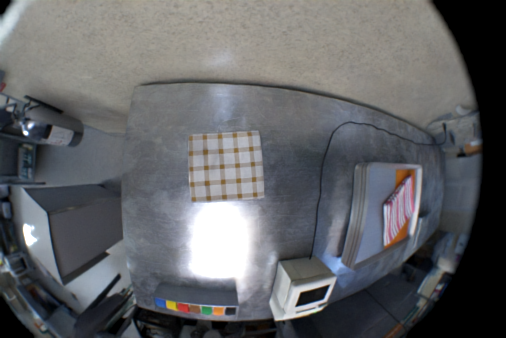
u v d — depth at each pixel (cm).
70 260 50.1
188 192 38.2
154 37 25.1
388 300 40.0
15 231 115.7
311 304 23.2
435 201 35.4
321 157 38.8
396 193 30.5
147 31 23.0
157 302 29.1
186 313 34.6
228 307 29.6
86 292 113.2
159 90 40.6
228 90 40.4
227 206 37.9
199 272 36.2
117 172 128.4
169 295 30.8
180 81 44.3
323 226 37.1
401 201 30.6
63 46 18.7
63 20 11.9
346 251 33.1
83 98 48.7
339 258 35.9
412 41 8.8
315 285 23.8
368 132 39.4
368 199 29.8
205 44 28.4
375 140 39.2
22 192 40.2
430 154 38.4
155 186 38.4
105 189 114.6
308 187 38.1
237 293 34.2
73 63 26.2
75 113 64.6
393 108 37.4
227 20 21.6
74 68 28.5
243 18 20.9
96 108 61.6
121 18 18.0
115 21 18.3
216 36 25.9
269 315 34.2
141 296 35.1
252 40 26.4
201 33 25.1
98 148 130.5
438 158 38.0
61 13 9.9
